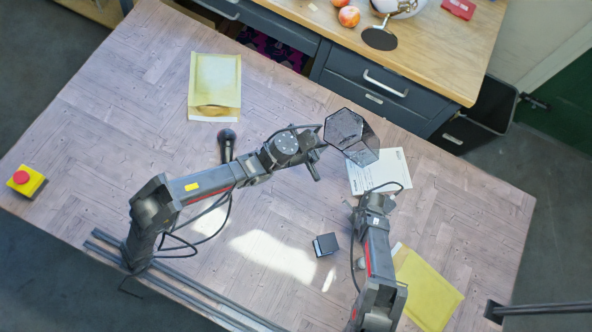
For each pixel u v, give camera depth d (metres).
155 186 0.852
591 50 1.918
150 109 1.393
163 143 1.360
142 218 0.871
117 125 1.355
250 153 1.025
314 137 1.032
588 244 2.327
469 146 2.181
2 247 1.846
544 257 2.256
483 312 1.339
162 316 1.855
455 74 1.443
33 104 2.089
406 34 1.469
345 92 1.722
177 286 1.218
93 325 1.800
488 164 2.400
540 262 2.242
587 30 1.830
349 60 1.546
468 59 1.476
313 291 1.276
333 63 1.599
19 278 1.815
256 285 1.255
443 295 1.321
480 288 1.365
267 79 1.505
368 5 1.486
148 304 1.863
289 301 1.255
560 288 2.210
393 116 1.721
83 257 1.886
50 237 1.892
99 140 1.329
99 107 1.366
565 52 1.965
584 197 2.429
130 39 1.470
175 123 1.390
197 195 0.890
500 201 1.488
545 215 2.346
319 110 1.495
